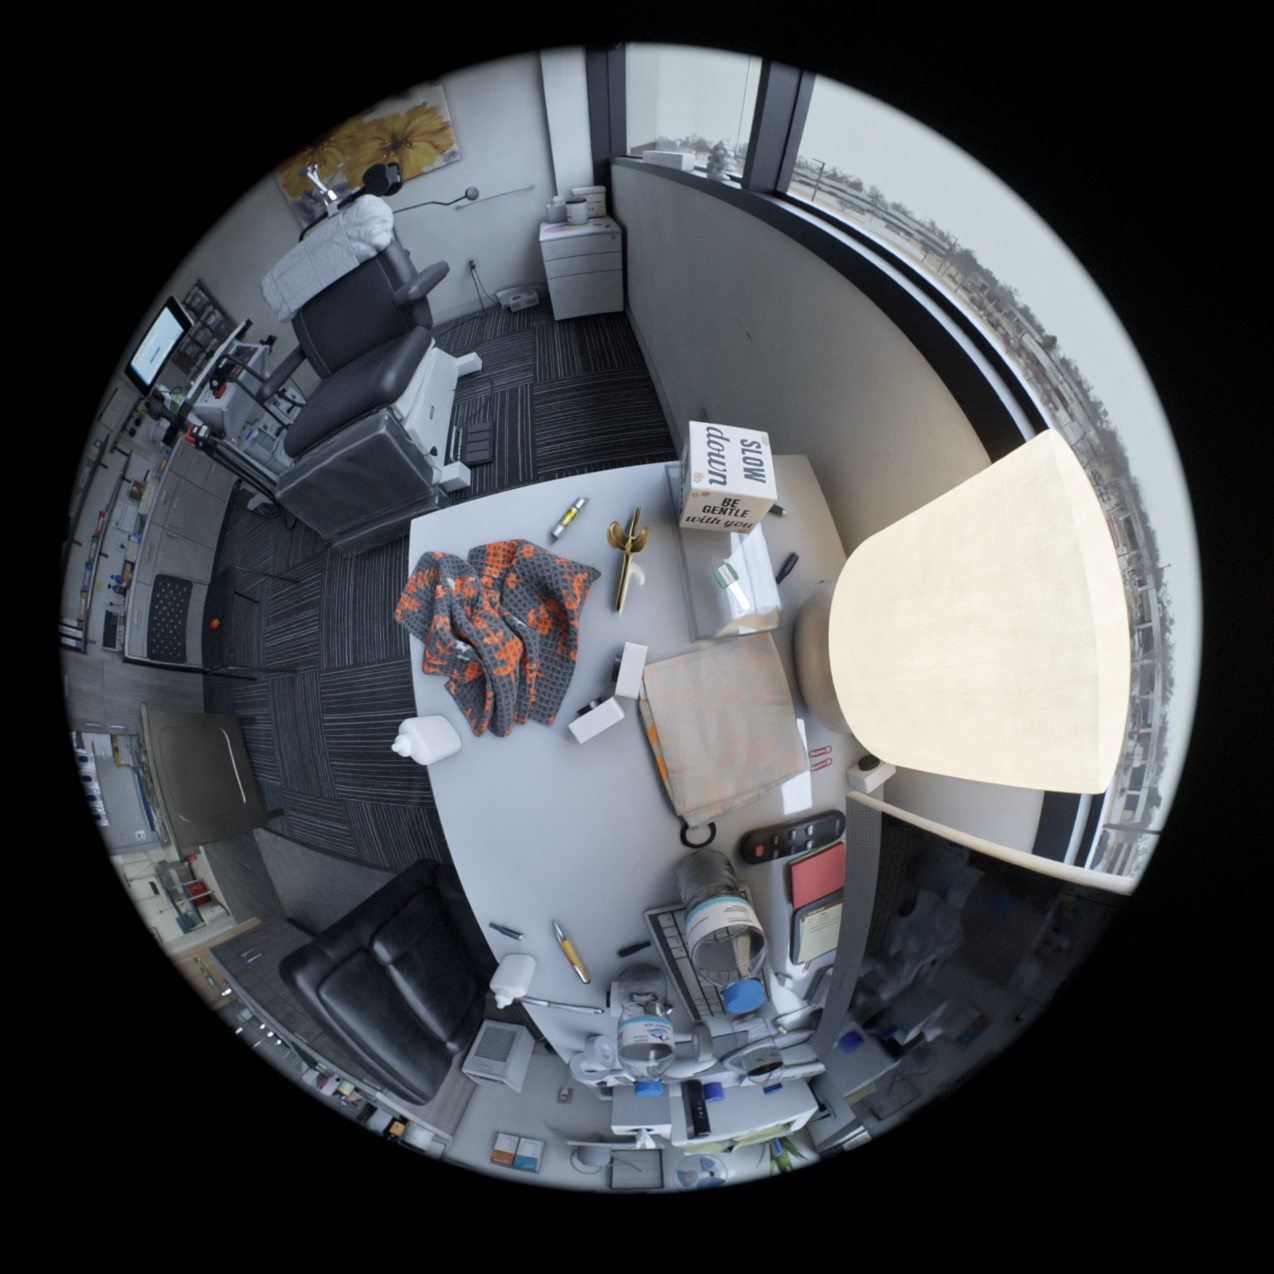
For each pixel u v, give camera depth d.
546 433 1.252
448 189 0.487
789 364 0.392
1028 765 0.050
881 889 0.158
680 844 0.307
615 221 0.941
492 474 1.219
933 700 0.098
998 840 0.131
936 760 0.106
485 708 0.302
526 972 0.236
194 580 0.594
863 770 0.294
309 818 0.937
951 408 0.165
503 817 0.313
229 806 0.562
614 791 0.319
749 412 0.580
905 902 0.125
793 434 0.459
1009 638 0.059
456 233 0.831
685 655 0.339
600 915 0.289
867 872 0.182
